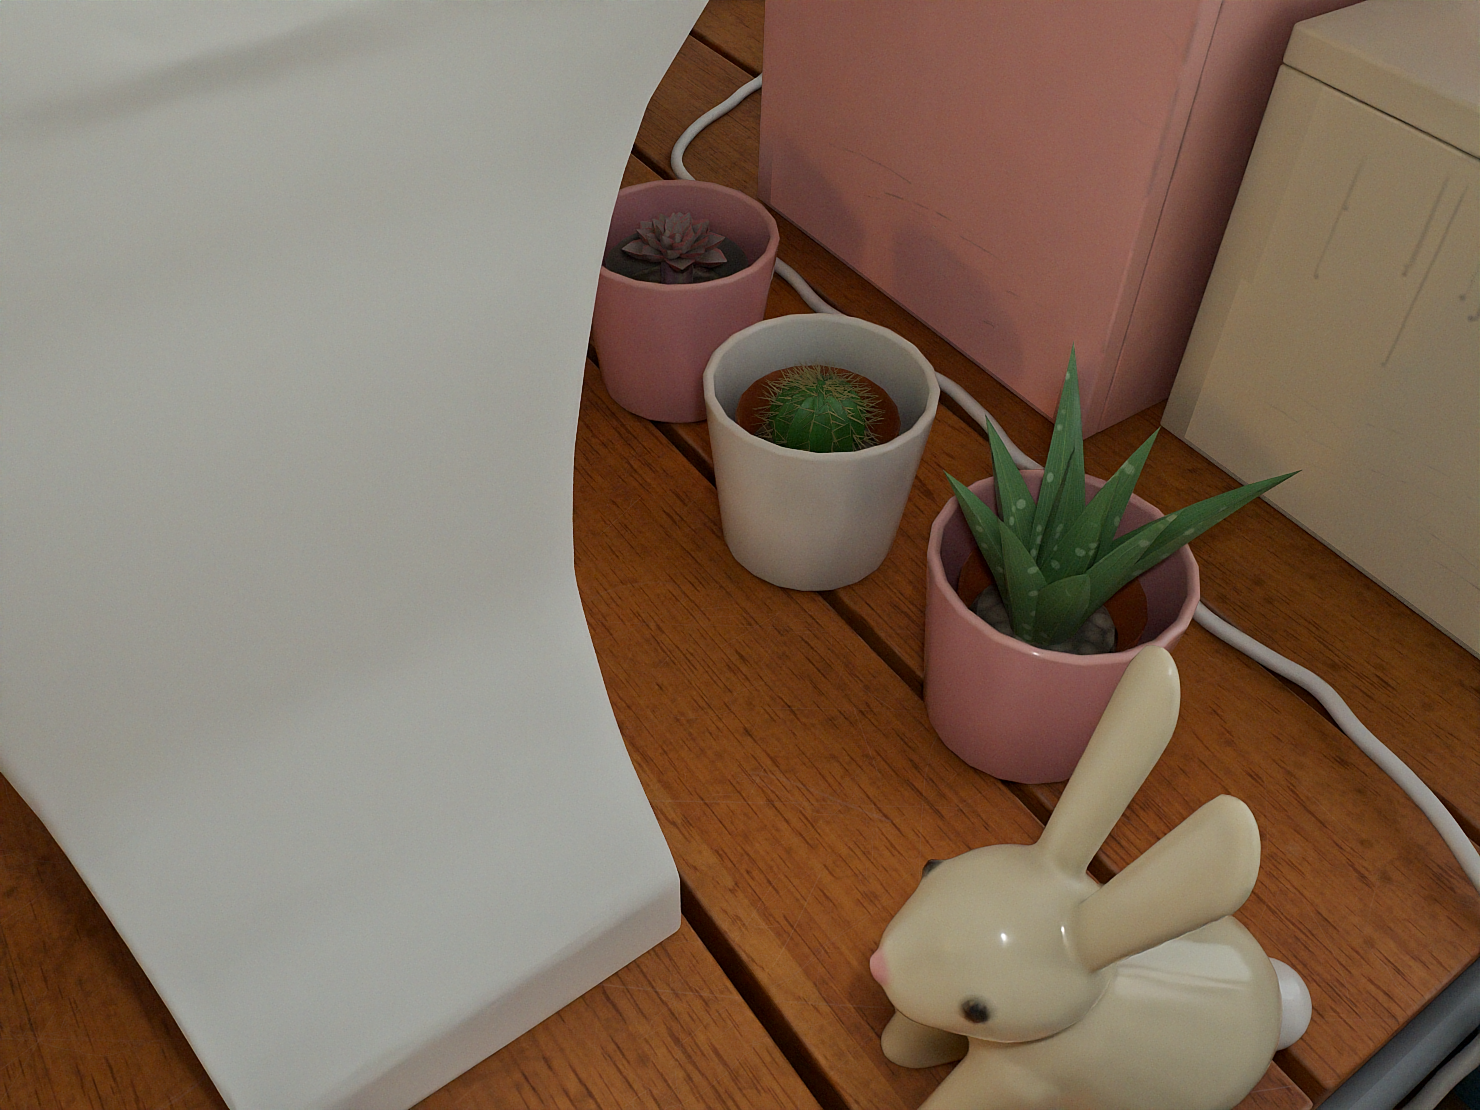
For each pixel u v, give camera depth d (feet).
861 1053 1.152
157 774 0.899
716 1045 1.154
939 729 1.383
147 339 0.611
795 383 1.444
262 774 0.956
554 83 0.624
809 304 1.963
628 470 1.698
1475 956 1.237
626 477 1.688
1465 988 1.304
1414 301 1.388
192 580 0.785
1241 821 0.719
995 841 1.313
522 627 1.053
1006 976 0.857
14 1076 1.109
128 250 0.546
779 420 1.461
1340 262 1.447
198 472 0.713
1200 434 1.737
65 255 0.525
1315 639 1.520
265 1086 0.984
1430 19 1.396
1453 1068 1.286
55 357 0.585
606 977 1.188
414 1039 1.040
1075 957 0.859
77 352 0.591
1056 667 1.174
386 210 0.637
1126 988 0.929
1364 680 1.477
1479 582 1.459
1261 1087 1.137
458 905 1.063
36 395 0.599
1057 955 0.859
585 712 1.113
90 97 0.437
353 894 1.022
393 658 0.982
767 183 2.153
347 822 1.008
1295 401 1.580
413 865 1.046
